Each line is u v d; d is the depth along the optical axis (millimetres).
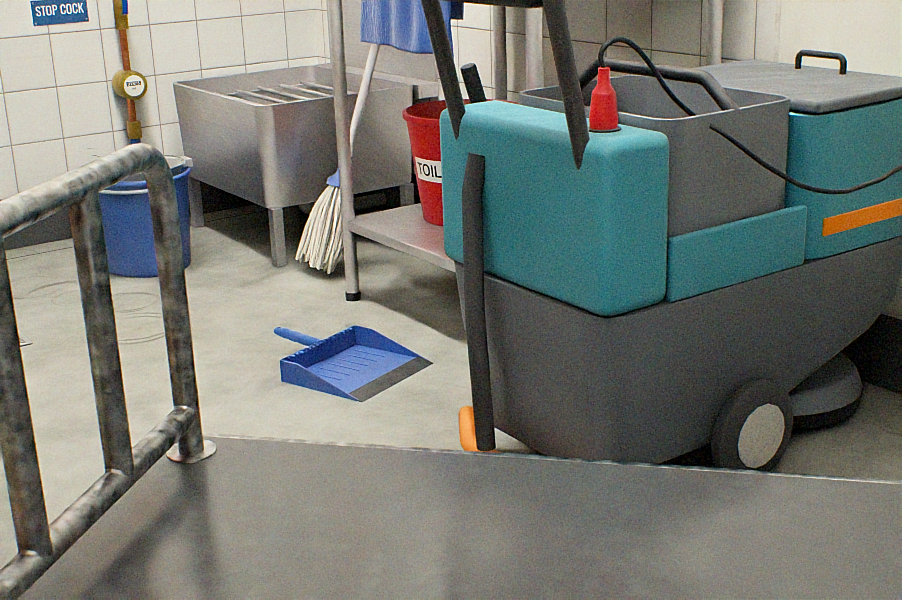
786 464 2102
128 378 2578
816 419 2183
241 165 3331
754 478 1429
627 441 1880
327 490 1437
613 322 1778
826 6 2323
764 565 1248
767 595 1196
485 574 1250
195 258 3415
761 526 1323
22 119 3495
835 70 2212
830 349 2121
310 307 2980
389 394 2451
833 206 1989
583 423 1882
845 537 1295
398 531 1340
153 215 1438
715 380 1960
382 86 3541
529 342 1929
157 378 2573
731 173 1861
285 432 2295
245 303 3025
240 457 1529
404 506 1393
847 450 2146
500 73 3106
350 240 2966
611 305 1753
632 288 1767
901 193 2087
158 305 3033
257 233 3644
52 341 2810
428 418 2334
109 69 3605
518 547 1299
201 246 3530
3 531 1969
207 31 3751
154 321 2919
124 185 3148
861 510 1348
